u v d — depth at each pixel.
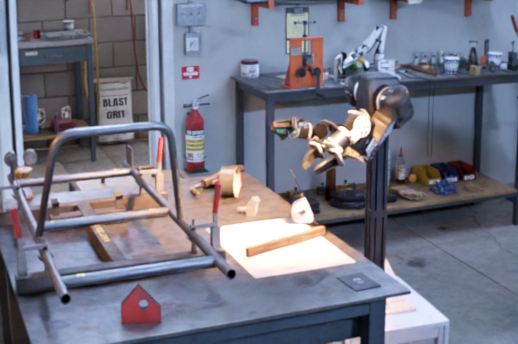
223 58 5.394
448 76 5.370
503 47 6.111
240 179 3.186
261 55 5.478
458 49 5.981
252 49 5.449
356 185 5.841
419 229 5.747
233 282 2.379
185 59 5.309
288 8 5.471
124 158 7.487
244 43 5.423
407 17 5.789
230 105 5.473
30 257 2.555
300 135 3.386
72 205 2.882
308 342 2.347
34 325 2.125
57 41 7.062
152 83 5.310
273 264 2.497
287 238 2.623
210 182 3.192
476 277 4.970
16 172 3.493
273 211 2.944
